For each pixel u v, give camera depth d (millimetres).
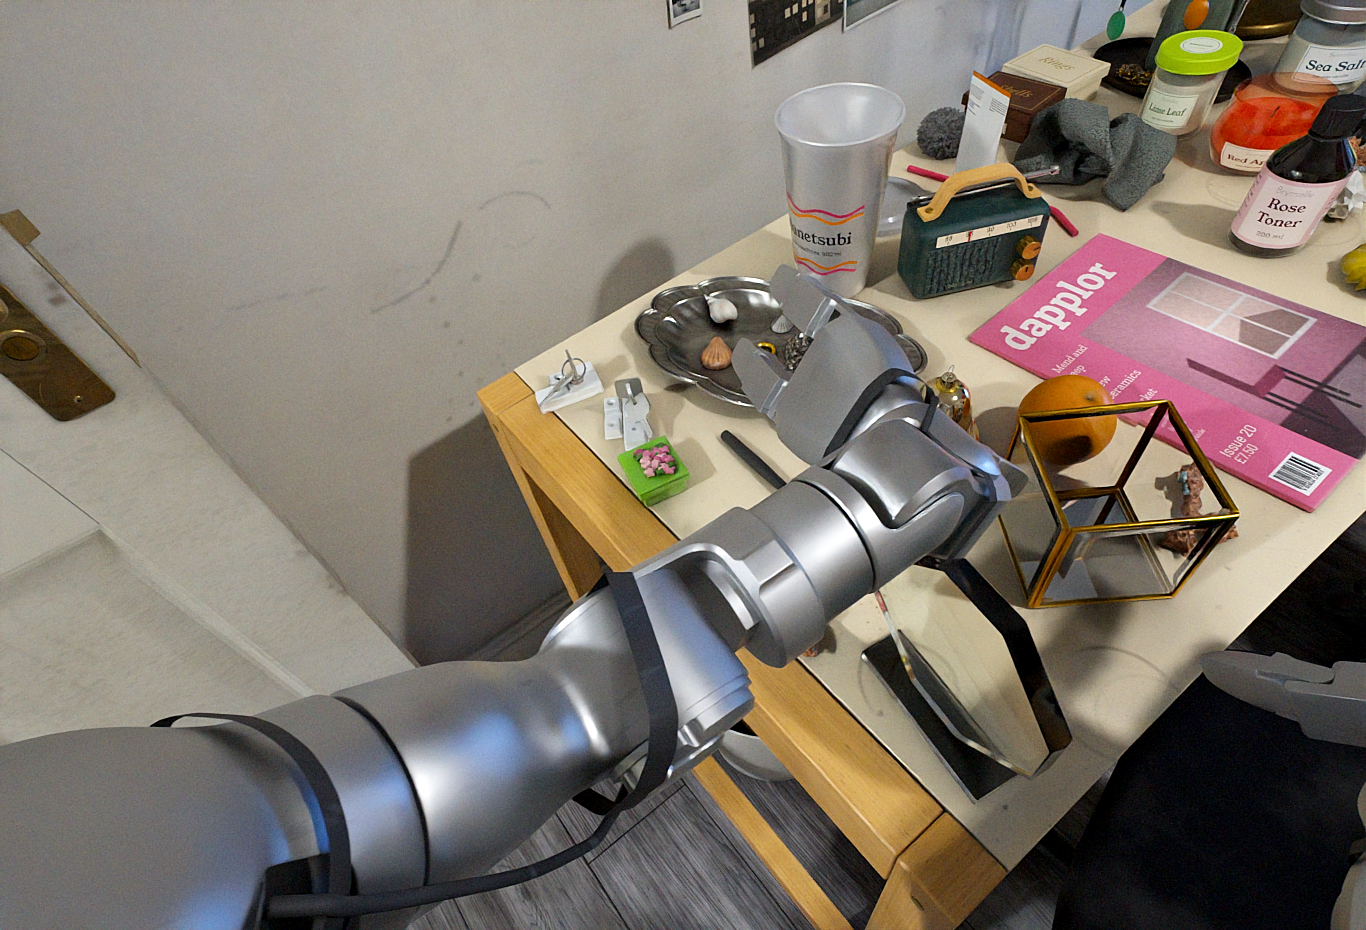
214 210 656
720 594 291
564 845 1187
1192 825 661
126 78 574
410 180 742
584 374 708
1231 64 801
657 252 993
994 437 630
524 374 755
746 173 1006
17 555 605
